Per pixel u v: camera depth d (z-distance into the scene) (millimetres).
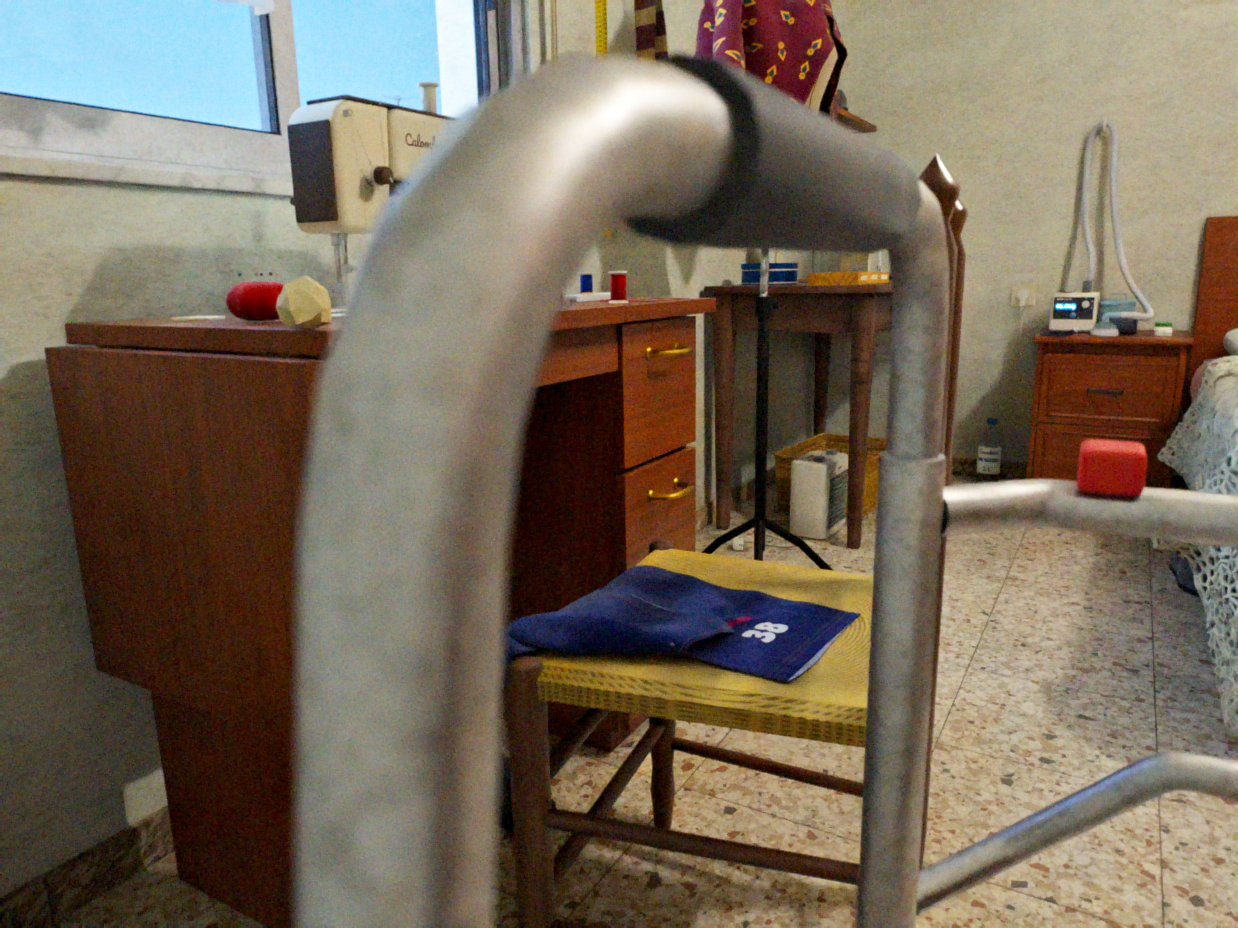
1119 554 2447
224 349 863
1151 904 1112
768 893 1143
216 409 847
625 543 1371
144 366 893
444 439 94
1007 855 472
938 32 3139
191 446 880
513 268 100
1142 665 1771
